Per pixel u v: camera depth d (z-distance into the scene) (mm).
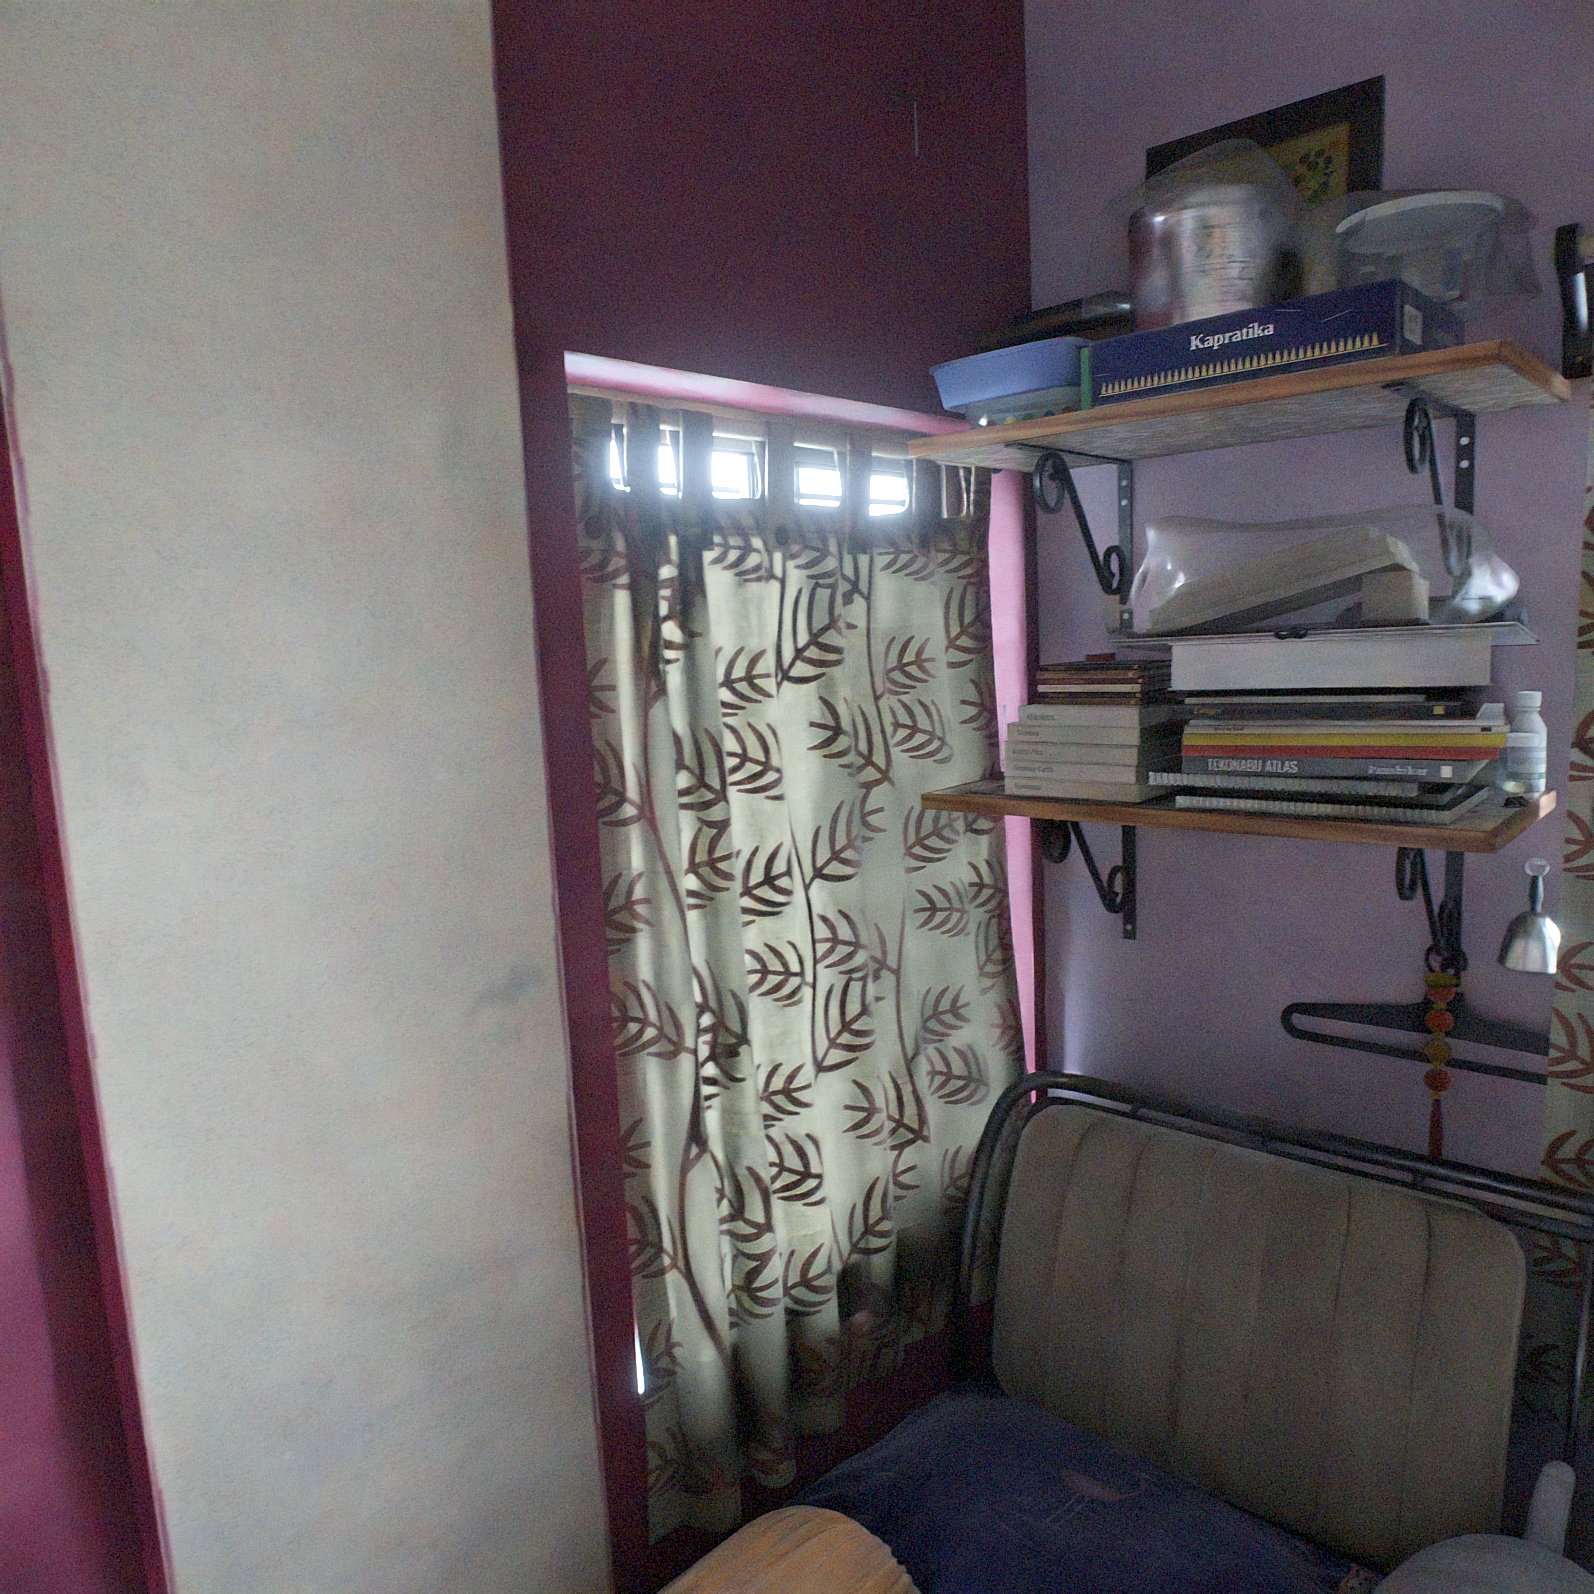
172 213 839
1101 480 1756
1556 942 1390
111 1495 896
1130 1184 1503
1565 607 1386
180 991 874
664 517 1318
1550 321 1357
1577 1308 1410
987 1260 1769
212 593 875
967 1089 1733
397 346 975
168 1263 877
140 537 836
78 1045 841
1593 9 1289
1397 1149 1391
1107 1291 1487
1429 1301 1256
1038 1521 1250
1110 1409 1472
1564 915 1361
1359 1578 1218
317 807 946
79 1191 869
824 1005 1542
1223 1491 1382
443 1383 1063
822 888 1535
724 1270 1395
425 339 993
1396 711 1252
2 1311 835
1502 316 1389
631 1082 1306
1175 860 1758
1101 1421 1484
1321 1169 1398
